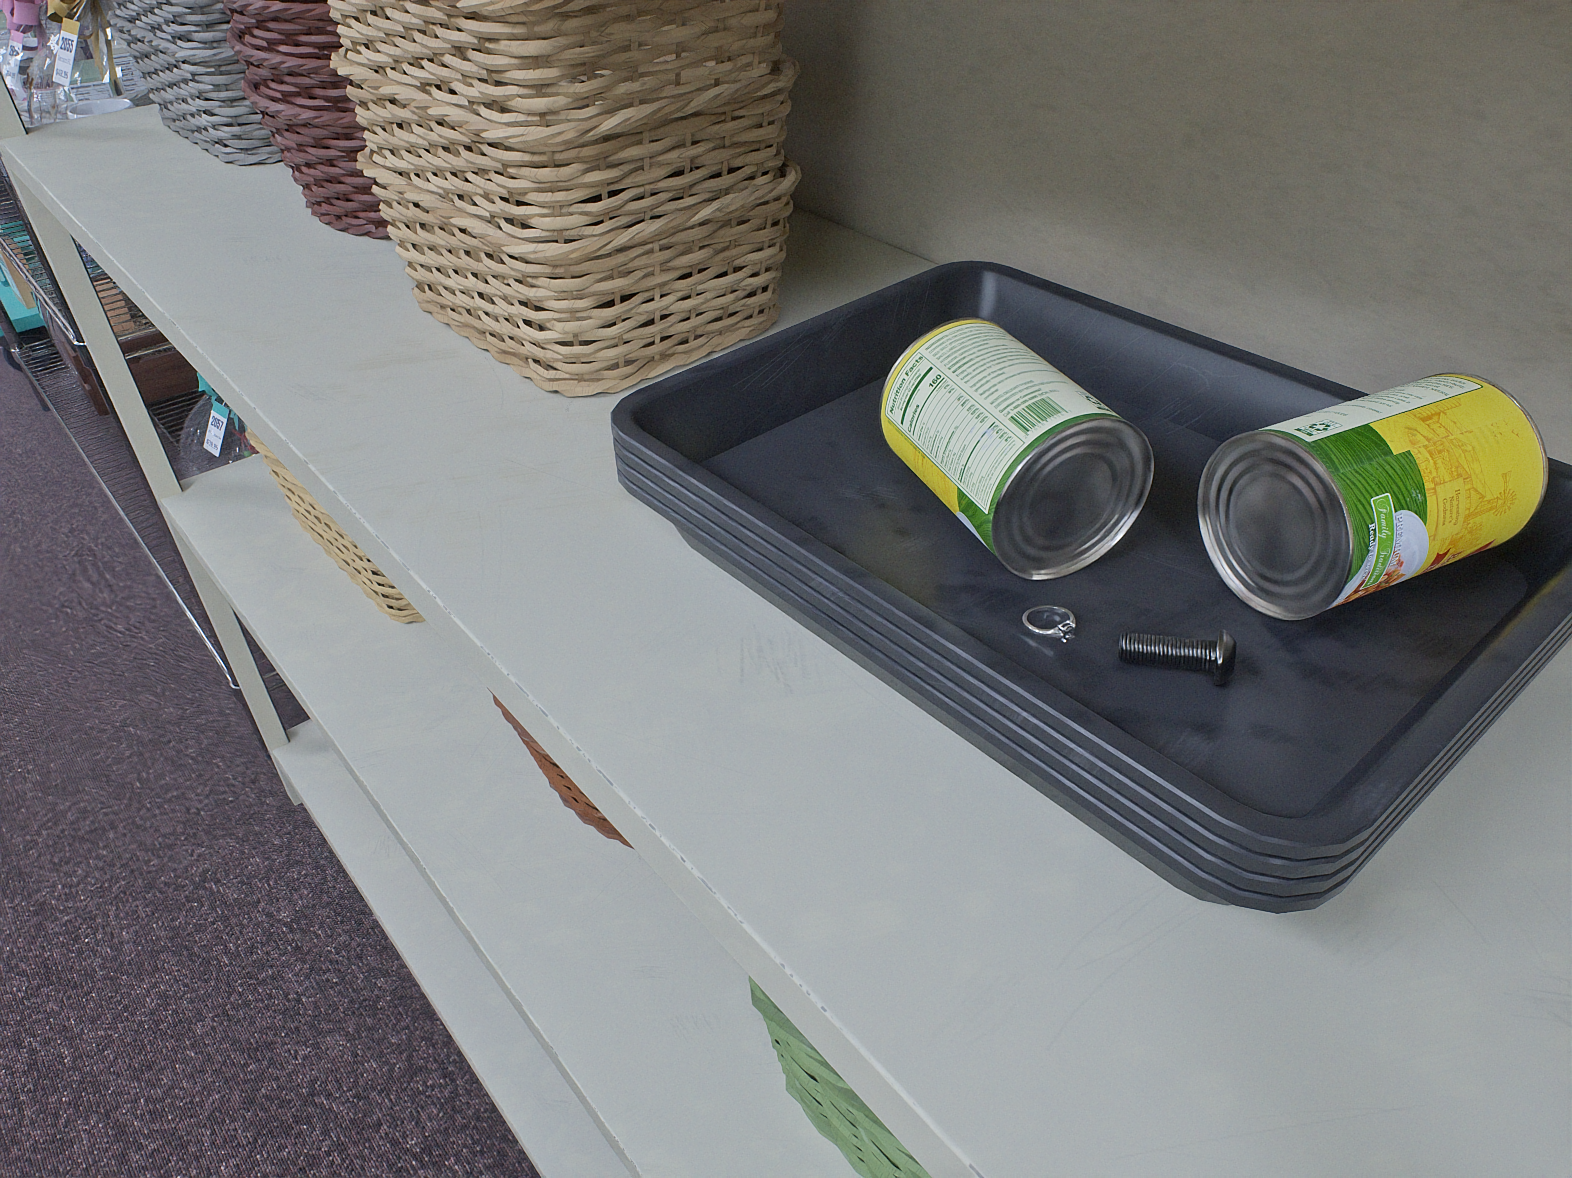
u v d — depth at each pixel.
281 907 1.576
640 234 0.624
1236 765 0.396
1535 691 0.463
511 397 0.680
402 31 0.617
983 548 0.499
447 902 0.903
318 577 1.241
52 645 2.033
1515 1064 0.340
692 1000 0.827
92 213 0.944
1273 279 0.630
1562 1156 0.319
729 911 0.390
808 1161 0.735
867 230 0.872
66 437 2.615
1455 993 0.358
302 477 0.651
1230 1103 0.332
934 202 0.805
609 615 0.515
